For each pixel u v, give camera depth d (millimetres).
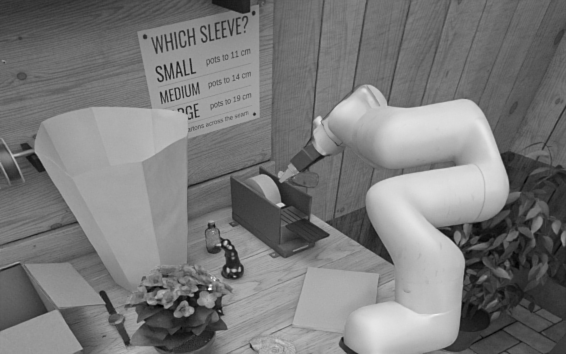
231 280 1202
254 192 1213
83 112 1026
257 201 1221
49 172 941
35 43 953
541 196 2039
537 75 1810
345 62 1353
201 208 1402
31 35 942
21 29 929
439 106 656
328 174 1622
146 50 1057
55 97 1032
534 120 1926
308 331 1062
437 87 1595
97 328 1109
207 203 1400
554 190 1989
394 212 610
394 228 615
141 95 1116
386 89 1493
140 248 1043
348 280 1159
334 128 894
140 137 1089
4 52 939
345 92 1423
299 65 1287
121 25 1004
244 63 1187
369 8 1279
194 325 852
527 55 1709
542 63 1778
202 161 1318
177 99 1164
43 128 979
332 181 1655
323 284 1155
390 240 628
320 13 1220
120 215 951
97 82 1052
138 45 1043
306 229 1182
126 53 1042
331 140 986
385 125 665
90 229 1039
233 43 1141
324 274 1181
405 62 1459
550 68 1806
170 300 798
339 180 1673
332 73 1356
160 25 1039
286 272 1211
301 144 1473
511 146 2043
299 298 1125
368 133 707
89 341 1081
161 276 826
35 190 1146
